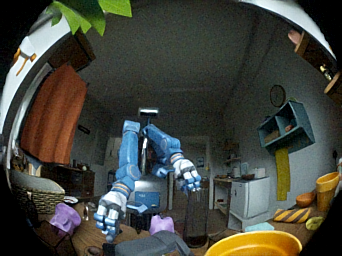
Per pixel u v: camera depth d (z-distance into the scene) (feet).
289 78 2.027
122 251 0.238
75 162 5.565
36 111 0.757
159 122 10.910
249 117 5.483
